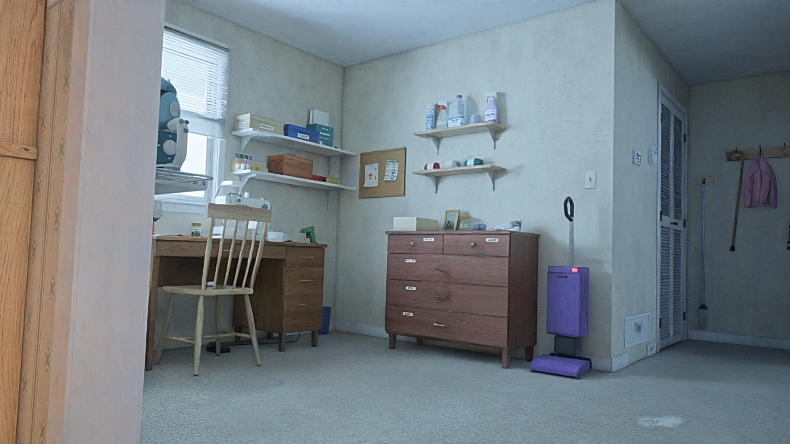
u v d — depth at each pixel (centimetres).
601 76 354.8
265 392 262.9
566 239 362.4
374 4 375.3
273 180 433.5
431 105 429.4
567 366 321.1
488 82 407.1
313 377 298.3
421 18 394.9
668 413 248.9
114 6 101.0
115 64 101.0
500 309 341.1
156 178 154.9
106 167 99.6
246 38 420.9
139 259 104.1
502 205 393.4
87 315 96.8
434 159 433.3
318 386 278.3
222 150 402.1
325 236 483.2
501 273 342.3
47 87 110.3
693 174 513.5
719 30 398.7
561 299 336.1
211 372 302.4
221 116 398.8
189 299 381.9
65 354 94.8
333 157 484.4
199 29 390.0
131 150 103.1
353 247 481.7
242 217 309.2
